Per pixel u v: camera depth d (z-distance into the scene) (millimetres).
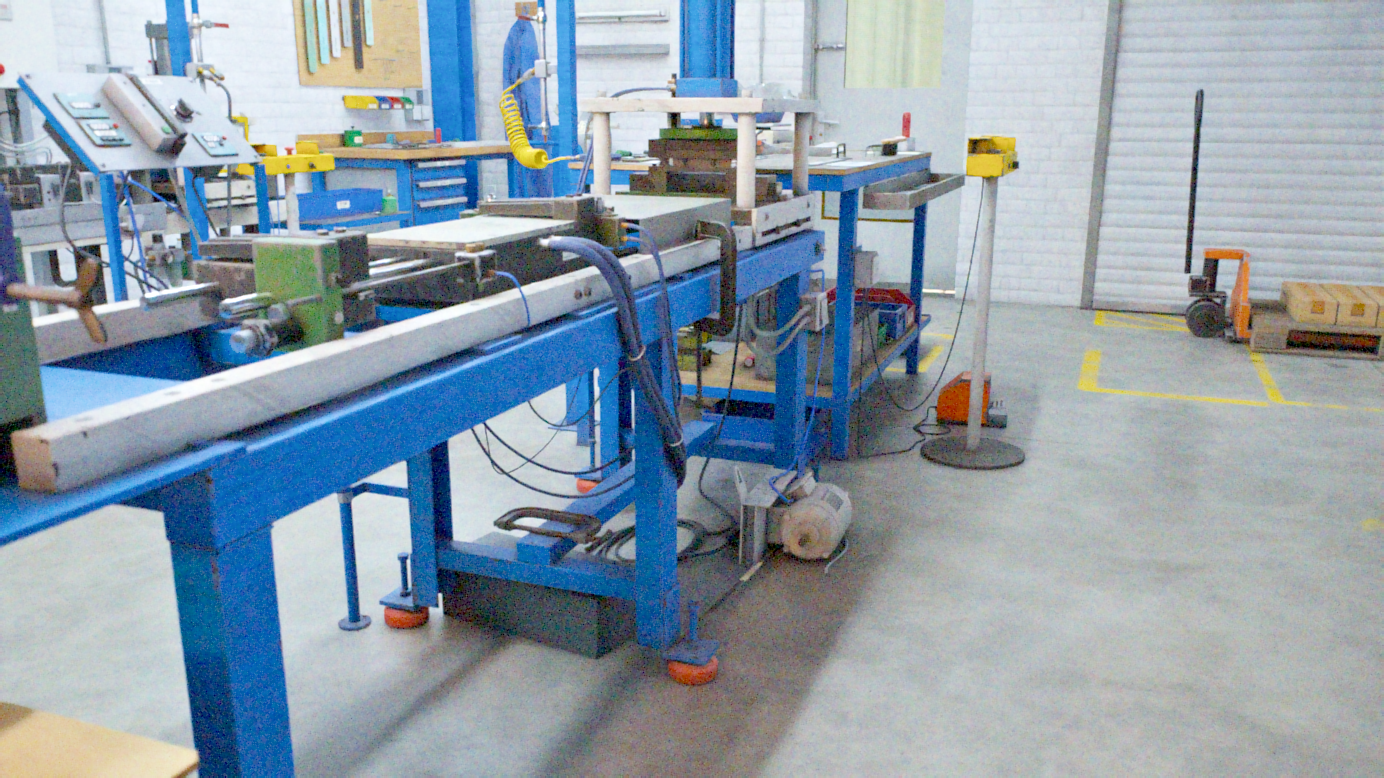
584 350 1785
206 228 4270
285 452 1153
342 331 1356
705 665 2247
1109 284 6433
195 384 1118
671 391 2163
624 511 3215
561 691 2221
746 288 2533
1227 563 2860
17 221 3694
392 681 2257
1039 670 2310
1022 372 4938
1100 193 6323
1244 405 4396
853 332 3839
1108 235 6369
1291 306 5521
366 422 1275
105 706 2159
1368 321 5217
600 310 1859
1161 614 2569
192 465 1032
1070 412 4286
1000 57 6415
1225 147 6060
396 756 1996
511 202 2027
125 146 1626
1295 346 5503
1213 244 6189
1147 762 1985
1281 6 5833
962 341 5596
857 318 4247
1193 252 6231
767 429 3617
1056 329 5910
